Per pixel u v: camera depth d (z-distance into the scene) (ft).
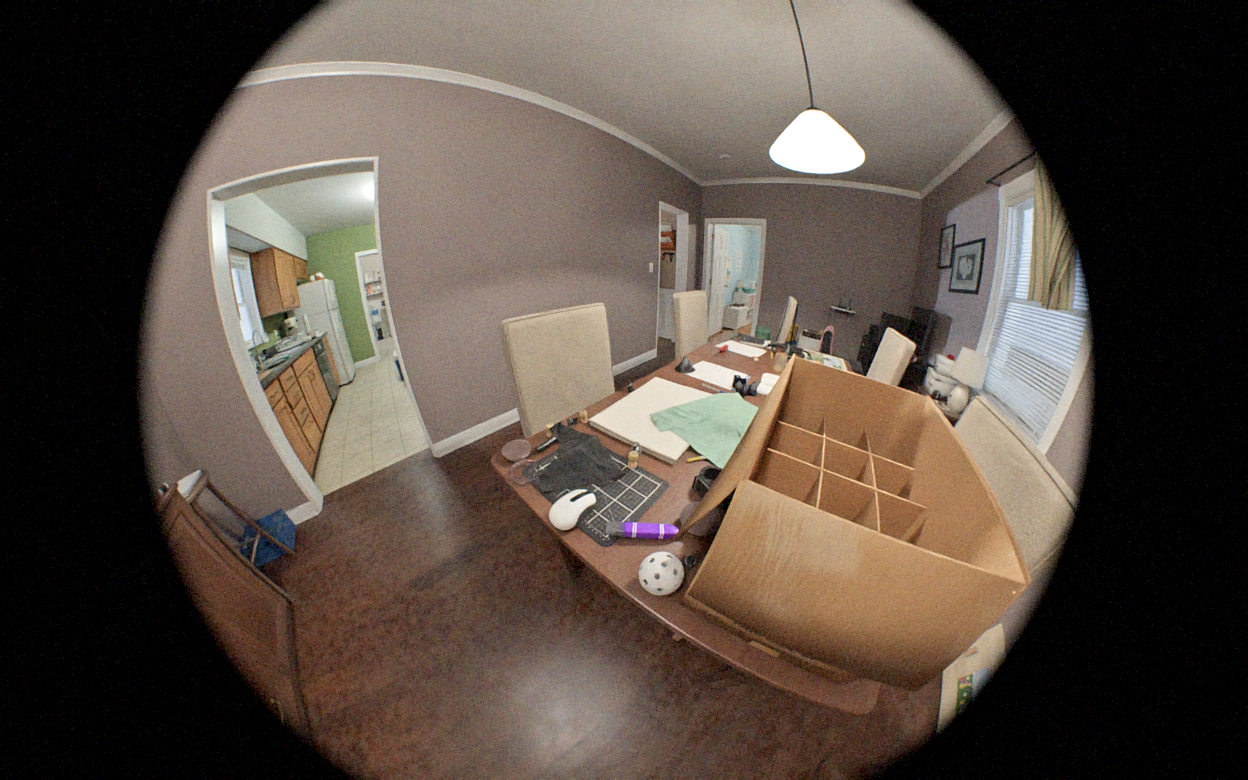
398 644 1.651
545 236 6.068
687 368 3.755
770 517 0.544
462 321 5.168
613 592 2.926
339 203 5.661
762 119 4.508
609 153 6.504
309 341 5.810
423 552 3.101
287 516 2.363
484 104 3.466
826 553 0.436
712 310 14.406
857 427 1.290
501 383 6.405
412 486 4.395
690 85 3.703
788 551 0.502
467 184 4.133
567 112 4.898
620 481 1.868
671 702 1.507
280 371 3.160
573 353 3.150
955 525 0.383
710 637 0.830
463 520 3.868
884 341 3.216
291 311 6.083
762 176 8.710
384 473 4.570
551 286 6.728
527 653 2.034
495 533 3.723
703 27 1.873
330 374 7.201
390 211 3.218
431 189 3.634
